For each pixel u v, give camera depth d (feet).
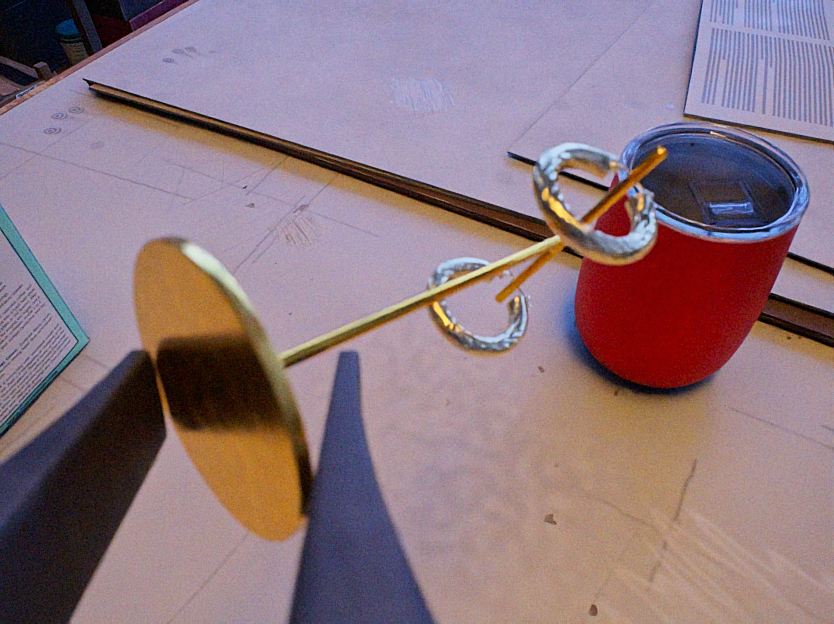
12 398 1.041
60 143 1.635
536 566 0.892
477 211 1.369
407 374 1.118
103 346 1.178
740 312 0.894
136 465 0.319
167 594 0.878
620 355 1.012
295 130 1.567
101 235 1.387
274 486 0.274
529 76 1.713
